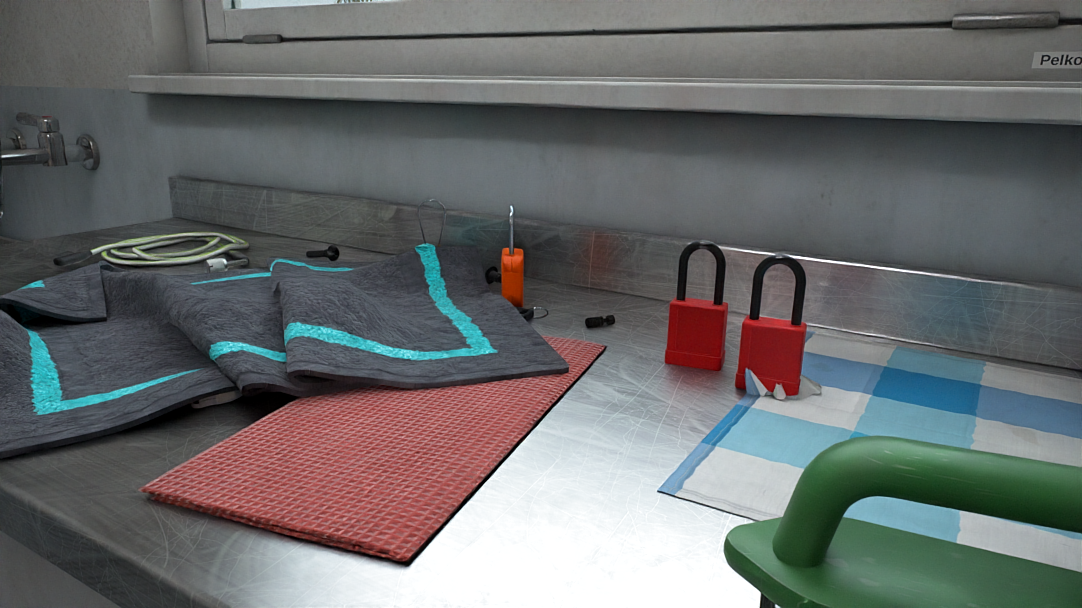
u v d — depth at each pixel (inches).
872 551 10.85
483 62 32.86
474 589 12.10
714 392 19.92
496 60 32.49
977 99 20.97
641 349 23.05
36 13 46.90
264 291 27.57
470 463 15.78
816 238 25.34
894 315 23.96
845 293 24.59
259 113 38.37
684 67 28.25
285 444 16.46
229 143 40.20
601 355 22.50
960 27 23.28
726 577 12.48
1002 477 9.31
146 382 19.49
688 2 27.66
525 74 31.91
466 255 29.35
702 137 26.55
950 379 20.93
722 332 21.08
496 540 13.40
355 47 36.49
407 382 19.34
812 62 25.87
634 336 24.22
